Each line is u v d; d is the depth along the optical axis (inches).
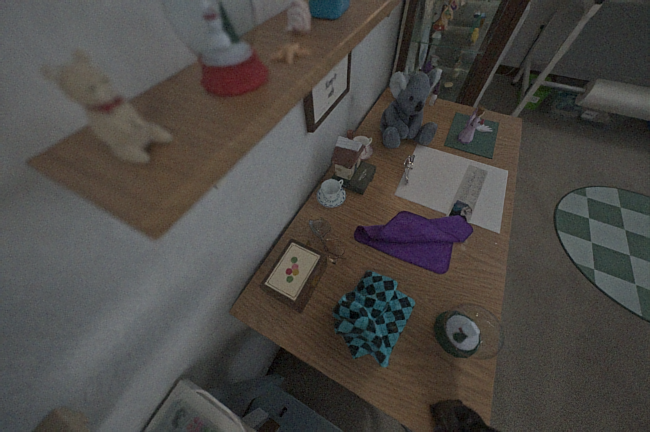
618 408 37.39
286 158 18.39
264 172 16.45
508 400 38.22
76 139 6.69
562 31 78.96
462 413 12.46
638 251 51.77
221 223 14.41
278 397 32.22
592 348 41.99
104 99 4.90
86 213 7.99
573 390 38.76
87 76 4.64
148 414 15.09
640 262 50.38
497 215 22.62
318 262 17.51
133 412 13.78
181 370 16.53
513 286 48.31
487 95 87.04
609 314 45.01
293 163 19.71
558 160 67.87
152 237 5.39
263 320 17.85
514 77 93.70
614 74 75.88
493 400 38.26
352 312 15.84
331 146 26.05
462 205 23.32
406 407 14.85
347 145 21.75
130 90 7.79
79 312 9.00
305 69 8.68
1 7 5.15
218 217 13.97
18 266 6.98
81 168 6.03
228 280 17.57
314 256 17.76
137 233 9.87
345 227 22.24
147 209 5.26
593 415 36.99
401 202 23.72
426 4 32.76
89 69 4.69
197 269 14.05
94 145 6.53
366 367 16.06
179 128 6.87
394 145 27.18
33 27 5.62
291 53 9.05
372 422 37.07
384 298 16.72
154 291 11.81
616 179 63.50
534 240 53.96
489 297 18.44
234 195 14.51
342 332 14.84
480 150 27.46
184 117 7.17
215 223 13.93
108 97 4.93
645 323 44.03
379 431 36.47
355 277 19.55
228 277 17.41
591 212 57.62
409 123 27.95
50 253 7.53
